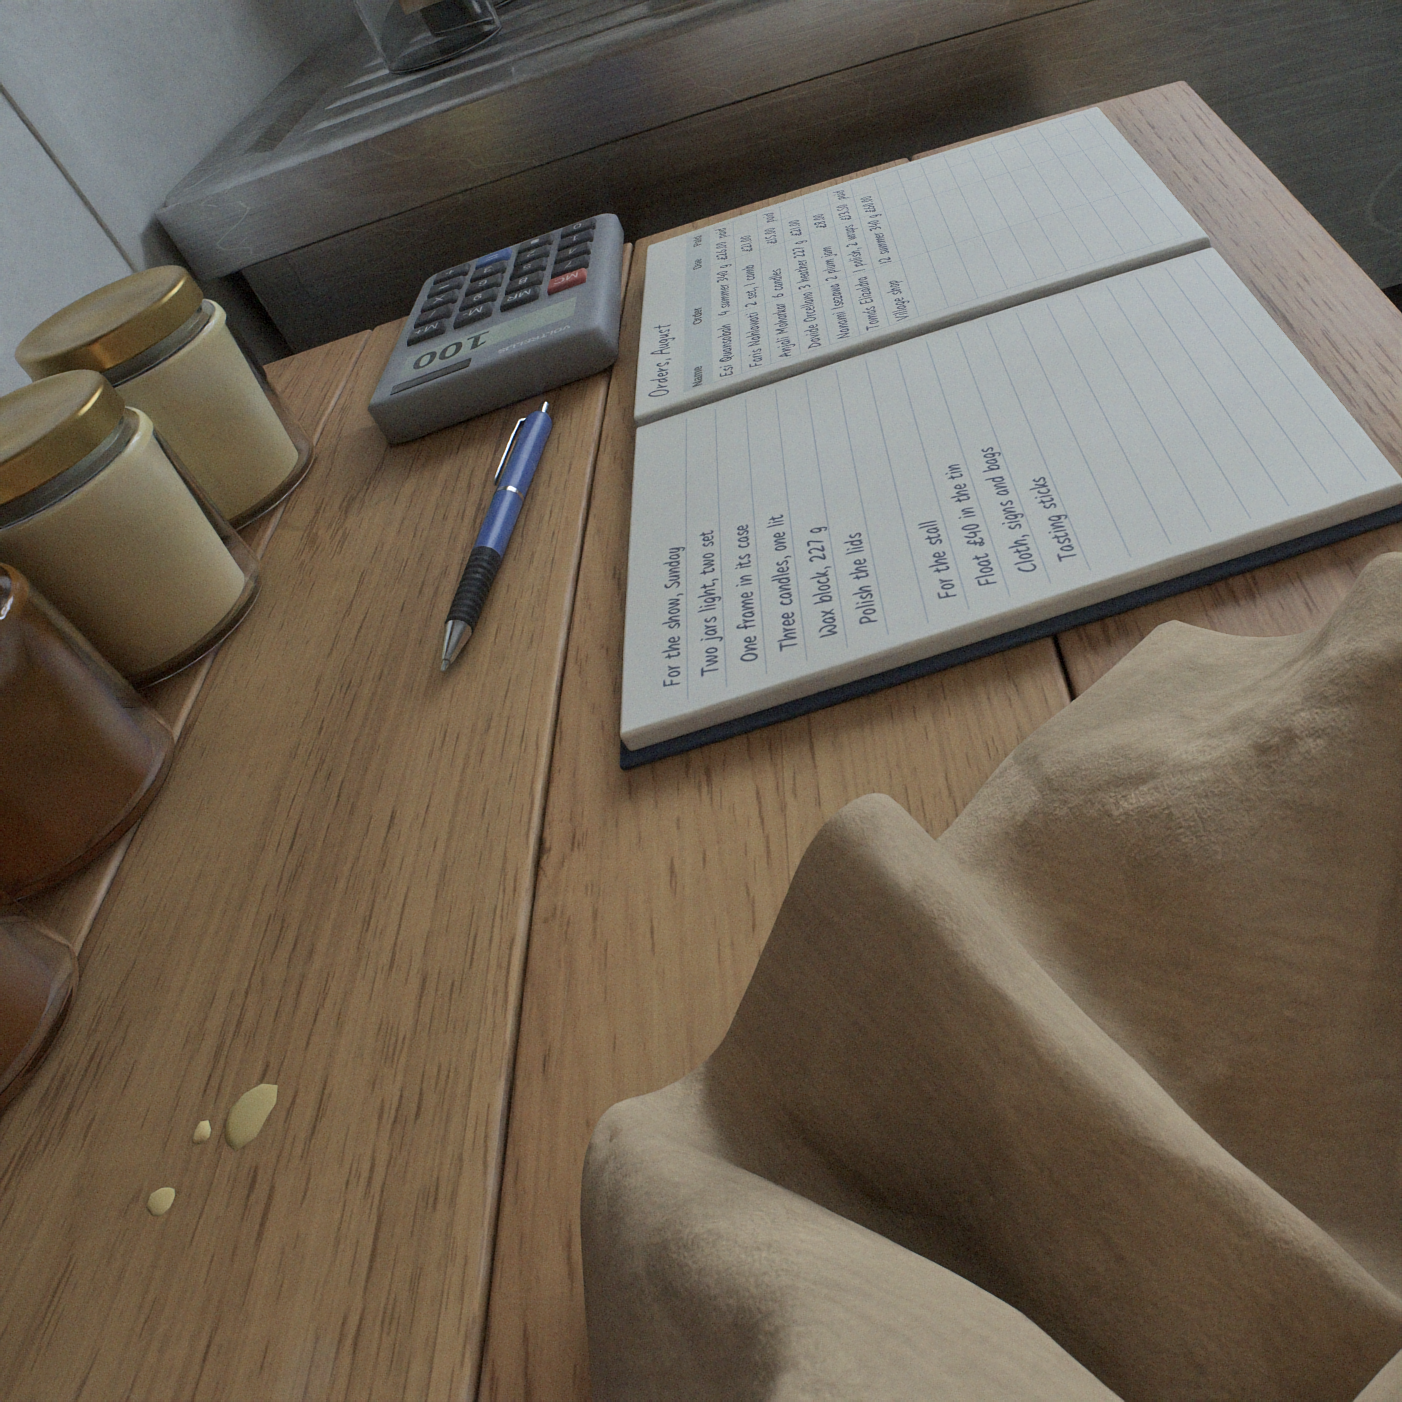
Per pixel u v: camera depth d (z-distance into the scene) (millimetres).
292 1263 221
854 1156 203
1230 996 209
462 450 453
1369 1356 162
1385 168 751
